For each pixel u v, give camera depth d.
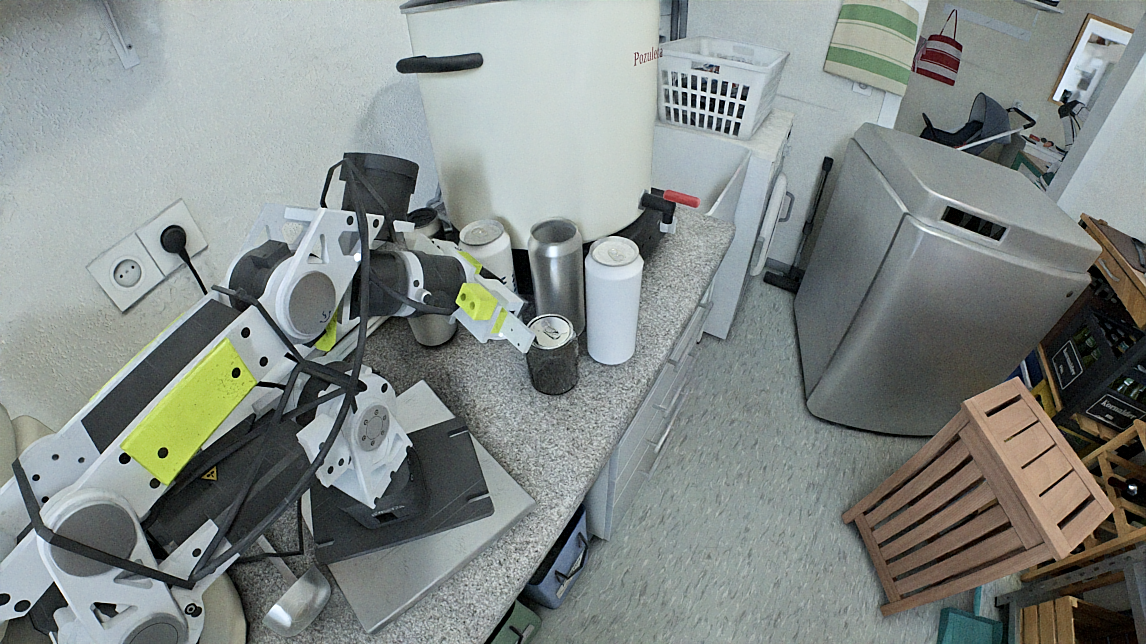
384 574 0.356
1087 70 1.485
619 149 0.504
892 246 0.935
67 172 0.264
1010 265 0.746
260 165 0.504
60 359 0.305
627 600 1.067
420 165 0.800
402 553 0.374
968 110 2.258
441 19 0.366
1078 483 0.508
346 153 0.274
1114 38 1.260
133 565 0.121
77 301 0.314
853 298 1.173
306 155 0.570
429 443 0.456
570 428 0.499
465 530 0.395
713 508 1.255
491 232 0.506
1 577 0.069
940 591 0.716
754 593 1.045
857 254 1.168
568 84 0.415
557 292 0.521
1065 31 1.454
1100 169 0.837
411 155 0.769
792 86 1.452
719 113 1.203
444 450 0.450
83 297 0.320
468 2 0.338
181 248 0.412
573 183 0.507
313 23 0.468
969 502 0.669
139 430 0.132
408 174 0.302
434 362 0.576
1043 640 0.606
